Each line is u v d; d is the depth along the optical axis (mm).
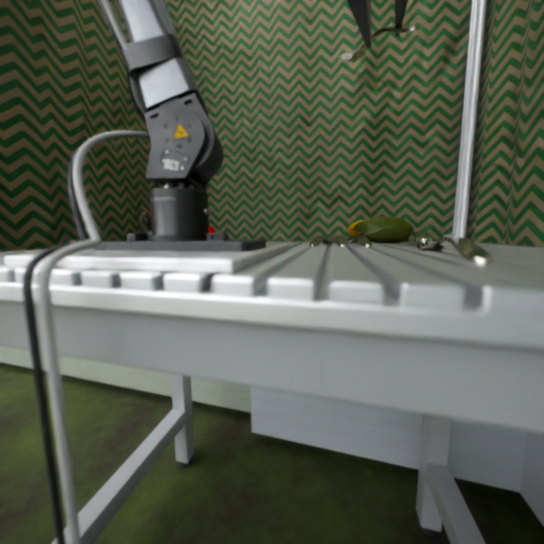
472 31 554
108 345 196
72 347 207
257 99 725
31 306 163
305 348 152
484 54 562
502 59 498
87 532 513
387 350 140
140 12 234
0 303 224
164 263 174
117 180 644
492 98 517
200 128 241
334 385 150
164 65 239
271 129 723
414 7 602
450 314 120
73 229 548
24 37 446
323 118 690
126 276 170
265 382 163
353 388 147
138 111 275
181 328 175
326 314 136
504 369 125
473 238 594
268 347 159
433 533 675
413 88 622
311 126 699
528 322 112
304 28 667
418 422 787
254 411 949
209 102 761
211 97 758
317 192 721
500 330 115
